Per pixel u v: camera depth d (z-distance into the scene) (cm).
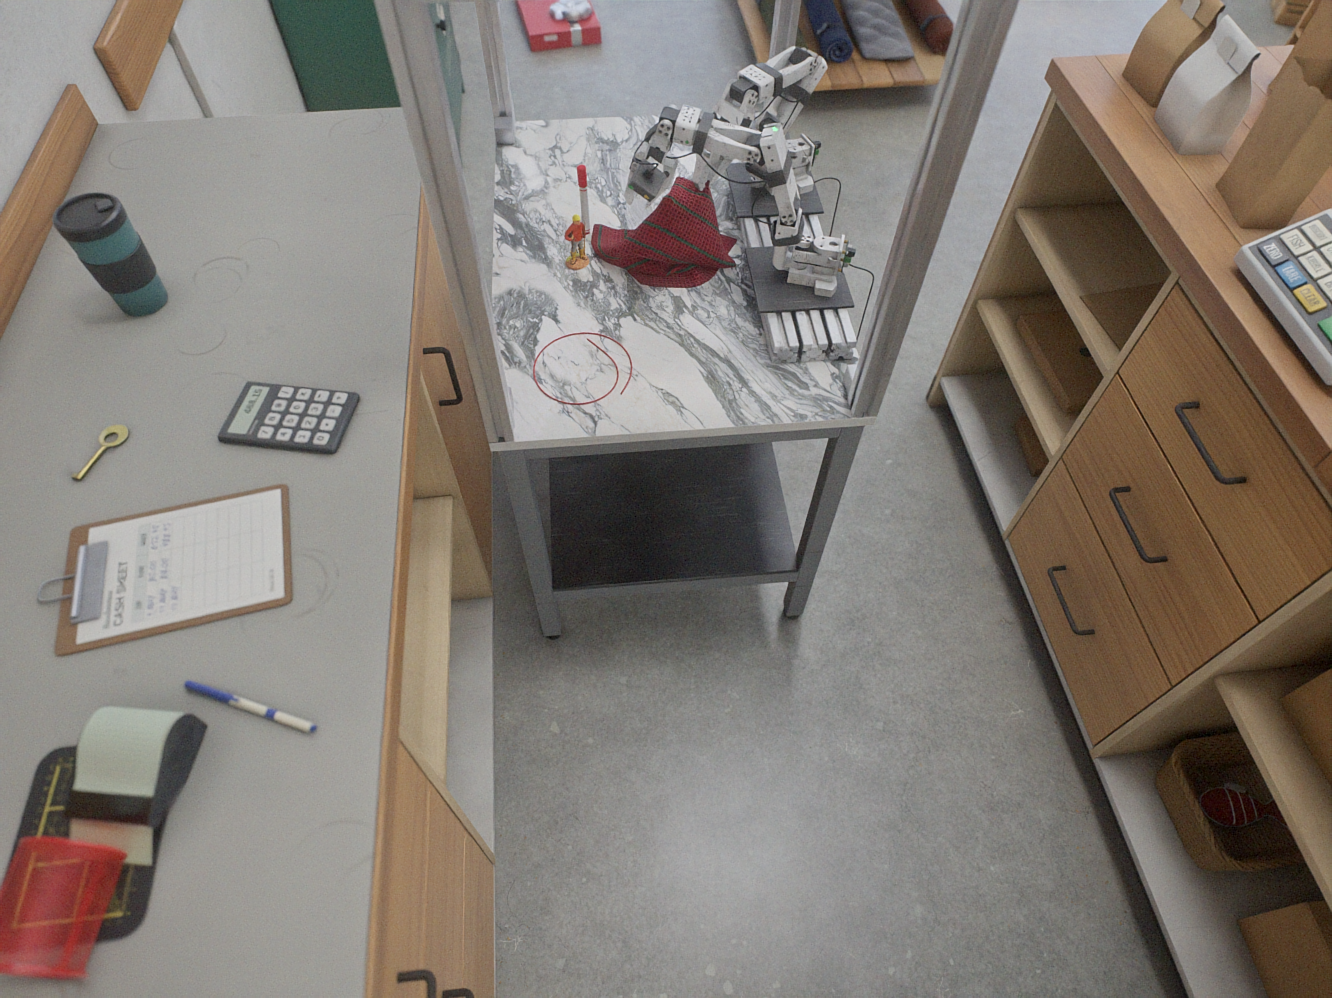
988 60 84.7
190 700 84.9
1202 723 150.8
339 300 117.9
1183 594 133.0
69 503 98.1
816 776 170.7
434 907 102.5
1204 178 133.1
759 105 307.8
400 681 89.9
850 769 171.6
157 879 75.5
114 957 71.9
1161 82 141.2
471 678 169.2
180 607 90.3
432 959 99.1
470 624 175.9
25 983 70.8
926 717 178.0
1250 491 117.4
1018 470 200.3
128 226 107.3
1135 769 160.4
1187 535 130.9
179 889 75.0
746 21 317.0
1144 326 136.5
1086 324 155.5
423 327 129.5
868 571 197.8
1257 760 122.2
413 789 97.6
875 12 312.4
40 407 106.3
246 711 84.3
